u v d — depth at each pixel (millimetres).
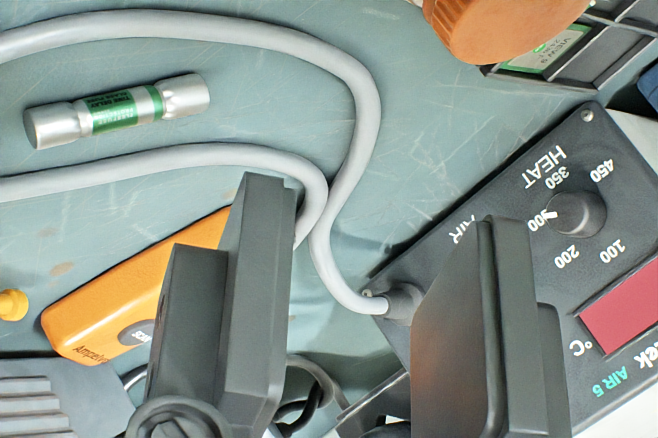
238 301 150
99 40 338
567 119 512
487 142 517
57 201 404
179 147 403
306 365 647
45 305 467
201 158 406
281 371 146
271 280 154
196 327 156
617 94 534
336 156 466
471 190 555
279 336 150
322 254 511
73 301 461
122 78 360
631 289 490
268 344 147
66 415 468
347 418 593
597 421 502
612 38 475
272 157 430
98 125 352
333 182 479
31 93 346
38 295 457
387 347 707
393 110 454
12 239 412
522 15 338
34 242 421
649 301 485
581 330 505
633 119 525
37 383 470
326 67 390
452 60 440
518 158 528
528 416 149
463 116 484
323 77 411
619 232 495
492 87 473
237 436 146
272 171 454
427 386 177
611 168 497
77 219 420
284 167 437
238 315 149
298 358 640
